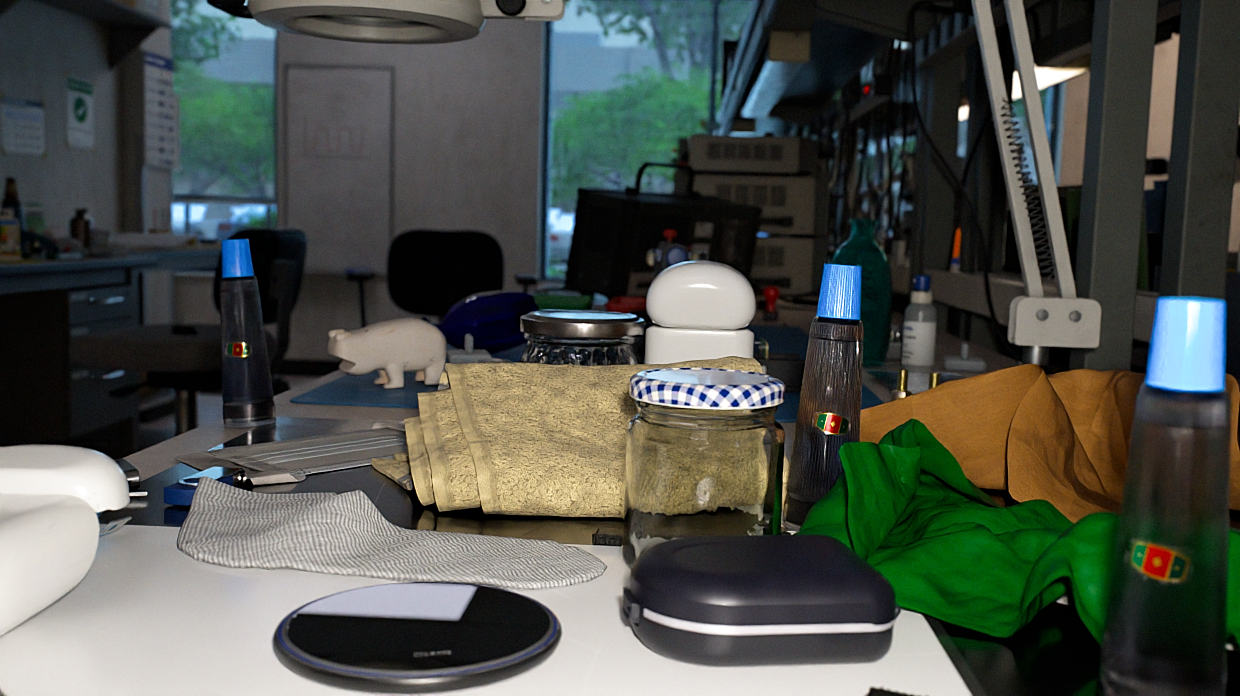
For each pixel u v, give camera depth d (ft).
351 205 22.726
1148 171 9.702
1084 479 2.179
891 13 6.655
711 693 1.234
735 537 1.453
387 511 1.960
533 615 1.386
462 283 13.542
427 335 3.418
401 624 1.341
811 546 1.422
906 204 13.153
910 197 13.053
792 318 6.643
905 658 1.353
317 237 22.825
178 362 8.730
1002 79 3.283
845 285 1.860
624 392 2.170
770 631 1.280
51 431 11.418
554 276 23.084
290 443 2.506
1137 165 3.901
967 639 1.424
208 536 1.727
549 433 2.062
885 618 1.304
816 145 8.676
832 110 9.411
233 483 2.106
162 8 17.552
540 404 2.139
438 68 22.409
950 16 5.530
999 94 3.287
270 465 2.285
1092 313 3.318
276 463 2.303
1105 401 2.294
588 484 1.918
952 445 2.205
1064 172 22.003
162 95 17.567
